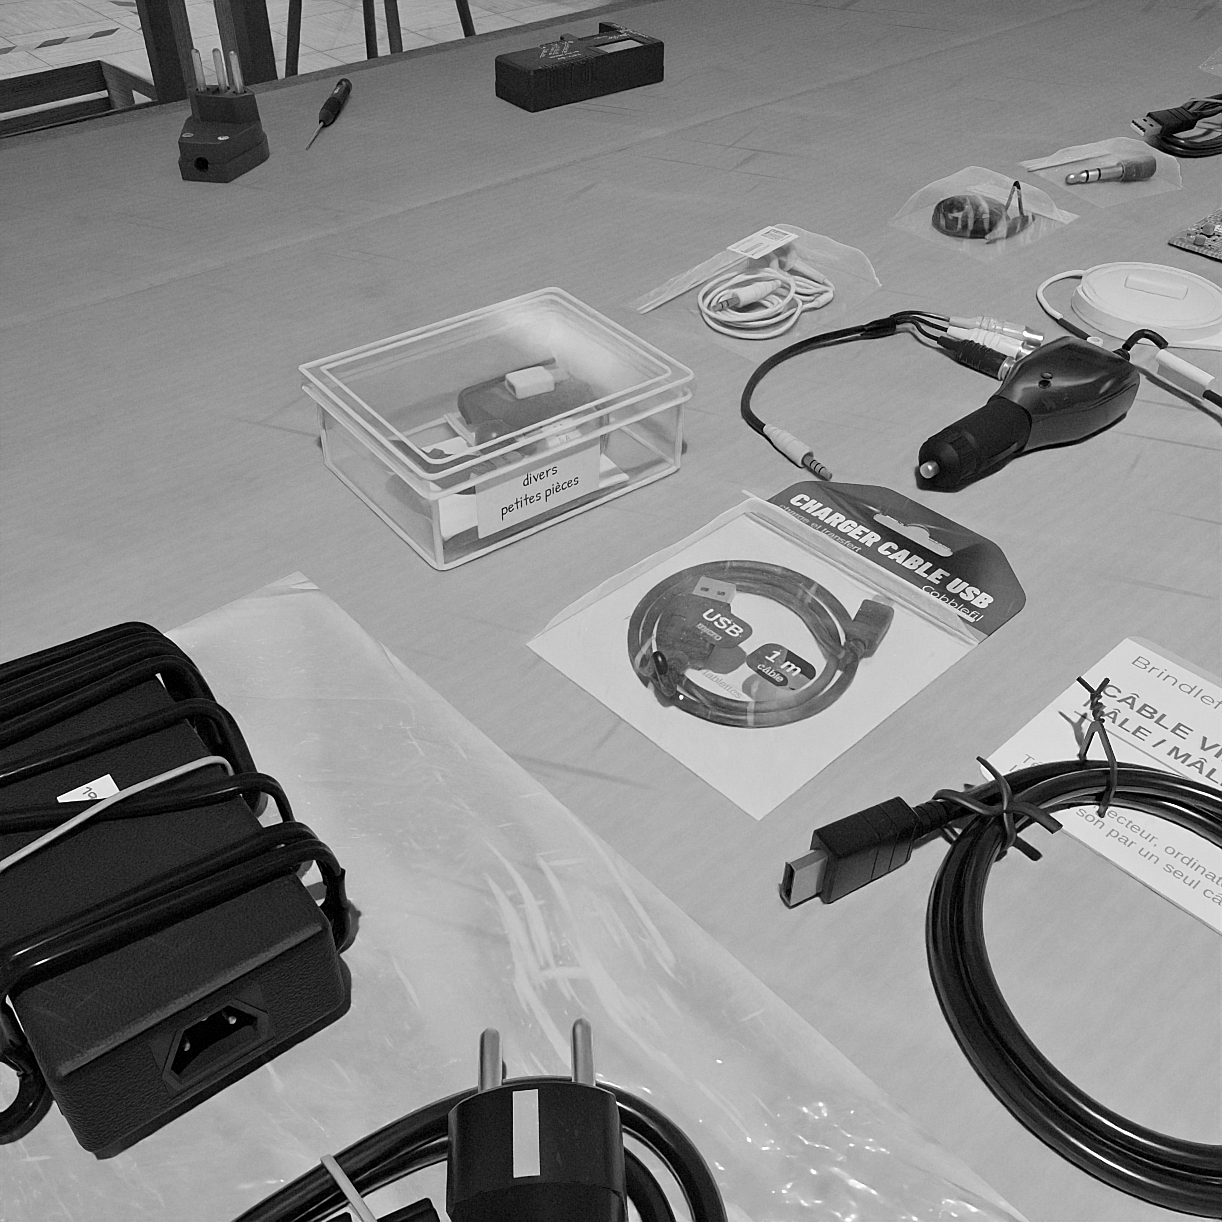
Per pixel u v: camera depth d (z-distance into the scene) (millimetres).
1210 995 290
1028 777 332
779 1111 266
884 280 582
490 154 697
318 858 268
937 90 796
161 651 319
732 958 295
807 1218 249
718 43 867
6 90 2385
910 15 929
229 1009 260
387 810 328
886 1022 283
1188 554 421
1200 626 392
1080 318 555
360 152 695
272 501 435
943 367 518
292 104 753
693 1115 265
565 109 757
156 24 2086
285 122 729
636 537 423
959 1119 266
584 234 617
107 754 293
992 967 295
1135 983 292
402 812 327
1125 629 391
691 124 745
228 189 650
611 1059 274
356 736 348
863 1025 282
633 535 424
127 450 458
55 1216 247
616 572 408
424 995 286
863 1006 286
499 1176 218
